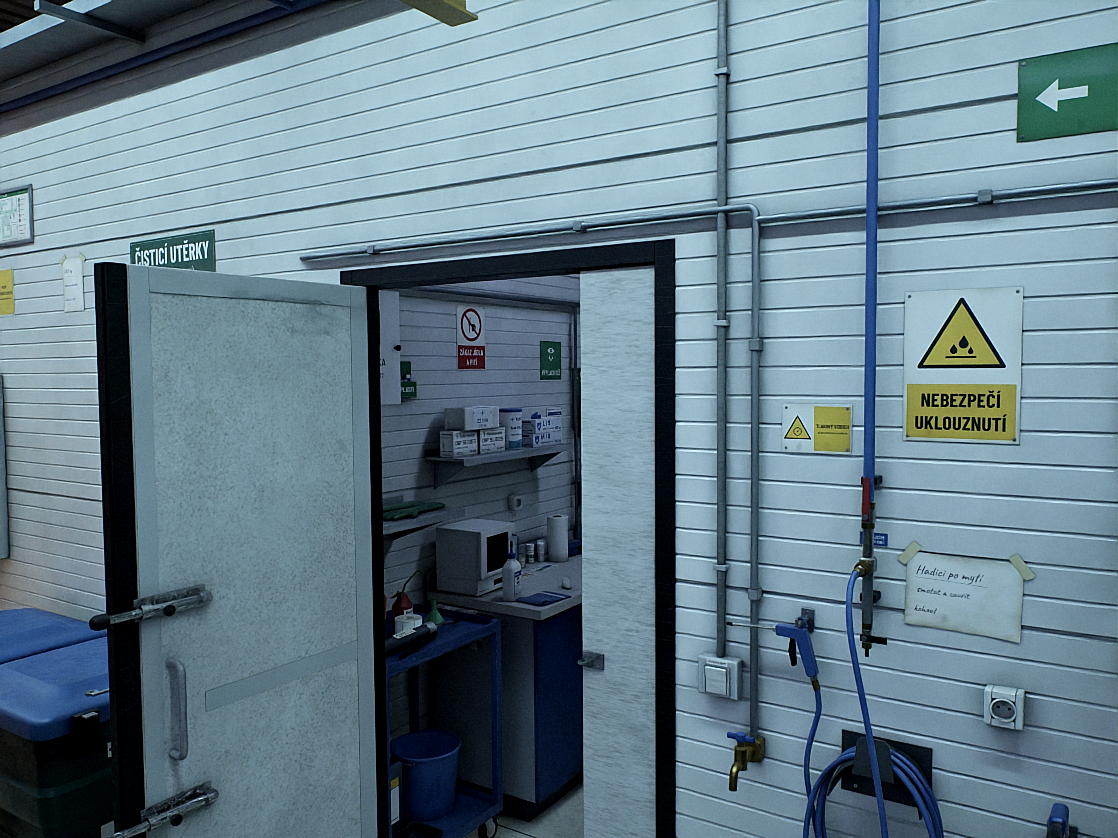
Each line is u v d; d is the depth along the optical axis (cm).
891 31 172.9
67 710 246.4
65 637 313.8
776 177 186.9
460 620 344.5
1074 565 160.2
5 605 385.1
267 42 273.2
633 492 210.2
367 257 254.1
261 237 279.3
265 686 226.4
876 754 170.3
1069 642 161.2
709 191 195.4
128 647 196.0
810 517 186.5
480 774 366.1
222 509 215.0
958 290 168.4
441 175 237.4
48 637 312.1
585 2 210.4
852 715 183.7
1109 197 154.4
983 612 168.8
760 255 189.7
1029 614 164.6
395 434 359.7
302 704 236.5
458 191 234.5
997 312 164.9
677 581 205.3
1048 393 161.1
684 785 206.2
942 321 170.2
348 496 248.1
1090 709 159.9
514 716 354.7
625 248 207.0
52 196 346.9
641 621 210.8
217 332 212.6
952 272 169.0
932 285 171.0
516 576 357.5
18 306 365.9
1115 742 158.2
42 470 361.7
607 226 208.4
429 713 382.0
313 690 239.5
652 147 202.5
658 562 206.4
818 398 184.5
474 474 404.3
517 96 222.5
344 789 249.5
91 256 333.7
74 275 340.6
